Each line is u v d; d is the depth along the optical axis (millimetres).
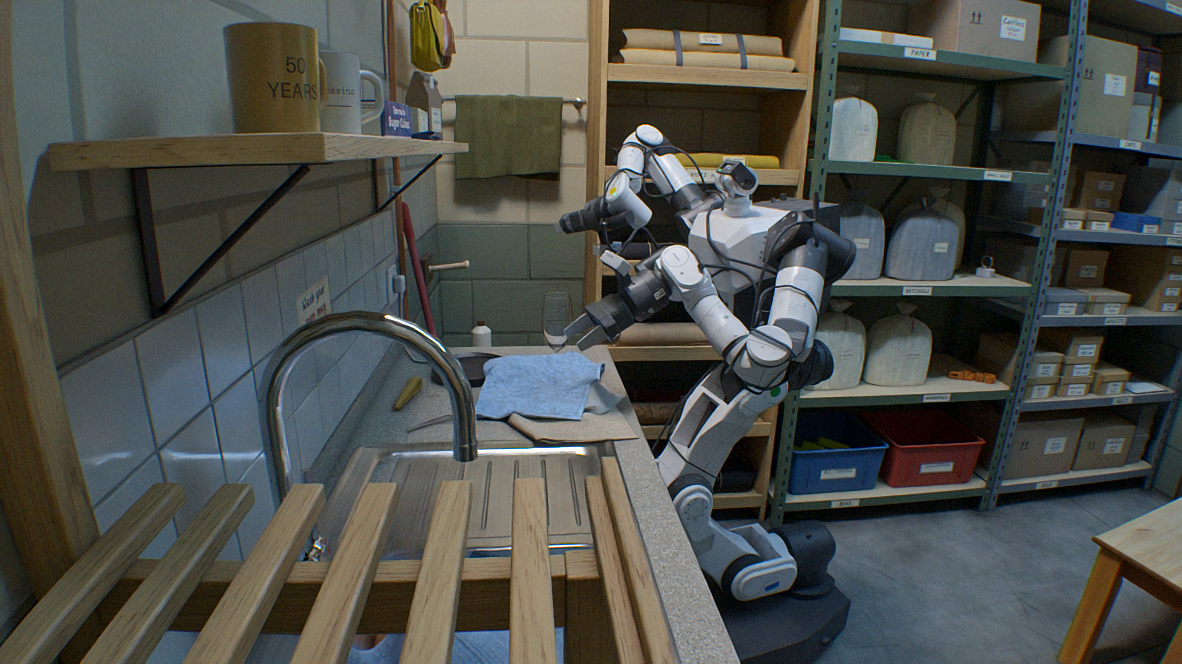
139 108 486
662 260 1198
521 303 2456
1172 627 1684
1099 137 2029
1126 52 1993
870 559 2159
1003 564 2099
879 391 2258
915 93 2377
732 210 1385
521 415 1162
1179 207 2219
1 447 314
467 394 589
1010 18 1943
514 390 1257
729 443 1518
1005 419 2320
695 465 1502
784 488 2291
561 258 2420
